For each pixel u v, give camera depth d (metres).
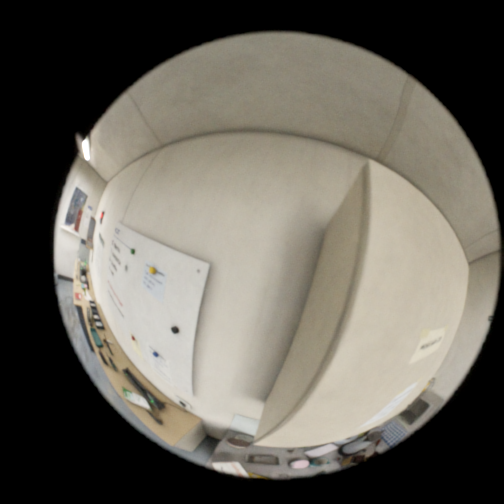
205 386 0.377
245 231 0.461
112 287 0.443
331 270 0.245
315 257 0.438
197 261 0.428
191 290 0.415
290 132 0.513
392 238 0.132
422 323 0.110
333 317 0.163
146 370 0.375
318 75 0.129
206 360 0.400
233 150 0.525
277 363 0.392
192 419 0.231
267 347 0.403
